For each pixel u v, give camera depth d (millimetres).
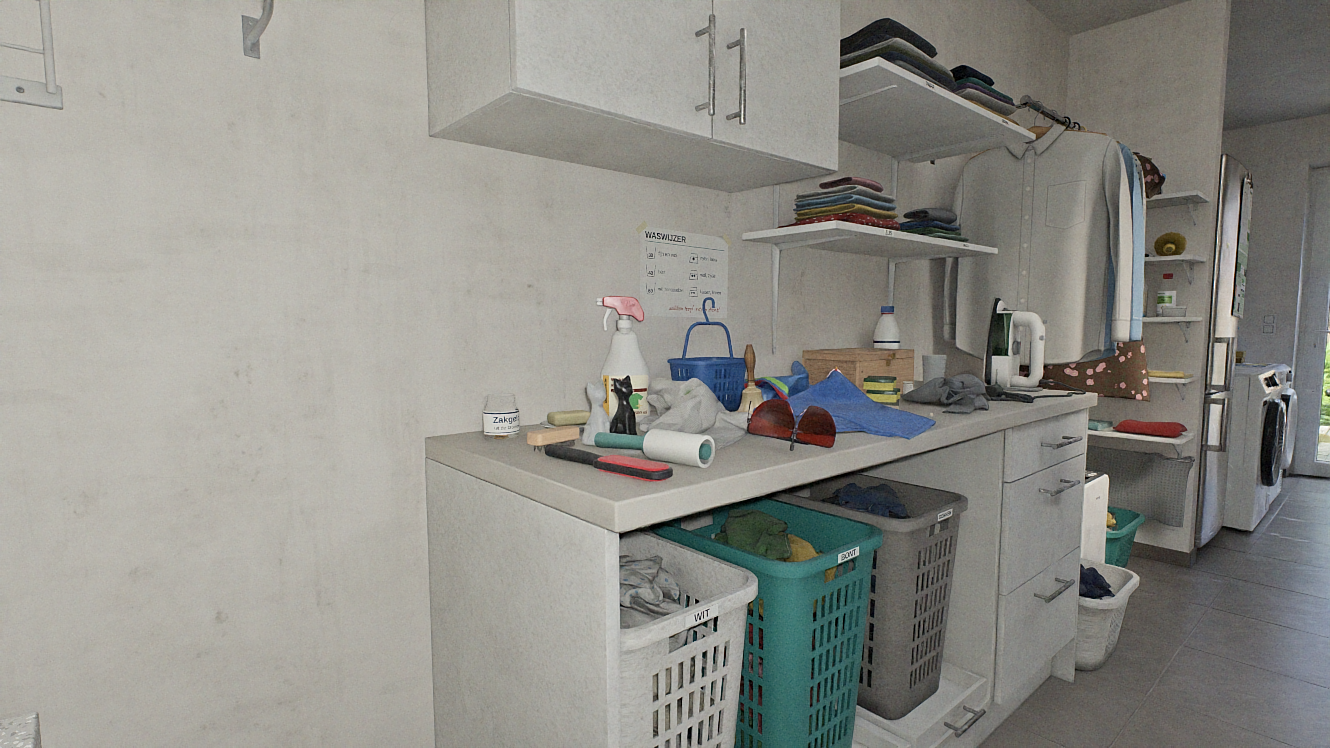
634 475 885
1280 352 4671
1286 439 3818
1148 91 2996
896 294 2300
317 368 1094
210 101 976
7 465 858
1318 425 4691
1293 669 2112
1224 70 2838
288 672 1094
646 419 1259
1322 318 4638
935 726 1473
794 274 1916
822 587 1242
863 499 1620
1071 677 2034
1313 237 4649
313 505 1103
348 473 1137
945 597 1615
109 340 917
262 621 1064
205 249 983
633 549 1377
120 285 921
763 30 1280
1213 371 3000
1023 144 2190
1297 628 2394
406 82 1160
